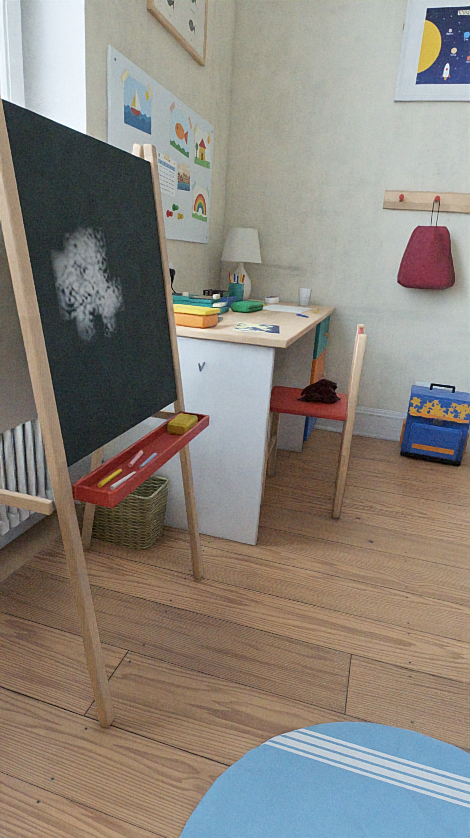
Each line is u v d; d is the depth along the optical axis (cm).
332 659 126.6
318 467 244.7
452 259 248.3
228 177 276.8
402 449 265.2
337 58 245.8
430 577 163.3
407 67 237.3
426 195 250.1
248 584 153.5
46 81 150.8
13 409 107.3
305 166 264.0
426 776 97.8
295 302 285.7
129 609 139.2
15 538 168.4
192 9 202.9
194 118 222.2
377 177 255.7
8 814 86.6
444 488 231.1
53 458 87.3
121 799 90.5
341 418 183.7
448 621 143.2
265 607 143.9
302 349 246.5
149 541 167.3
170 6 185.5
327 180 262.8
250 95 261.8
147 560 161.8
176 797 91.5
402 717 111.4
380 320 275.1
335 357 288.0
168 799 91.1
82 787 92.0
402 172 251.8
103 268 102.6
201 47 216.9
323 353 274.3
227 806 90.0
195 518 149.6
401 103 243.4
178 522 180.9
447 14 227.0
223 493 172.1
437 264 247.0
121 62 161.6
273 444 219.7
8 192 75.9
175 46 197.2
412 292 266.4
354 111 250.2
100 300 101.6
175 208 215.0
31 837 83.4
